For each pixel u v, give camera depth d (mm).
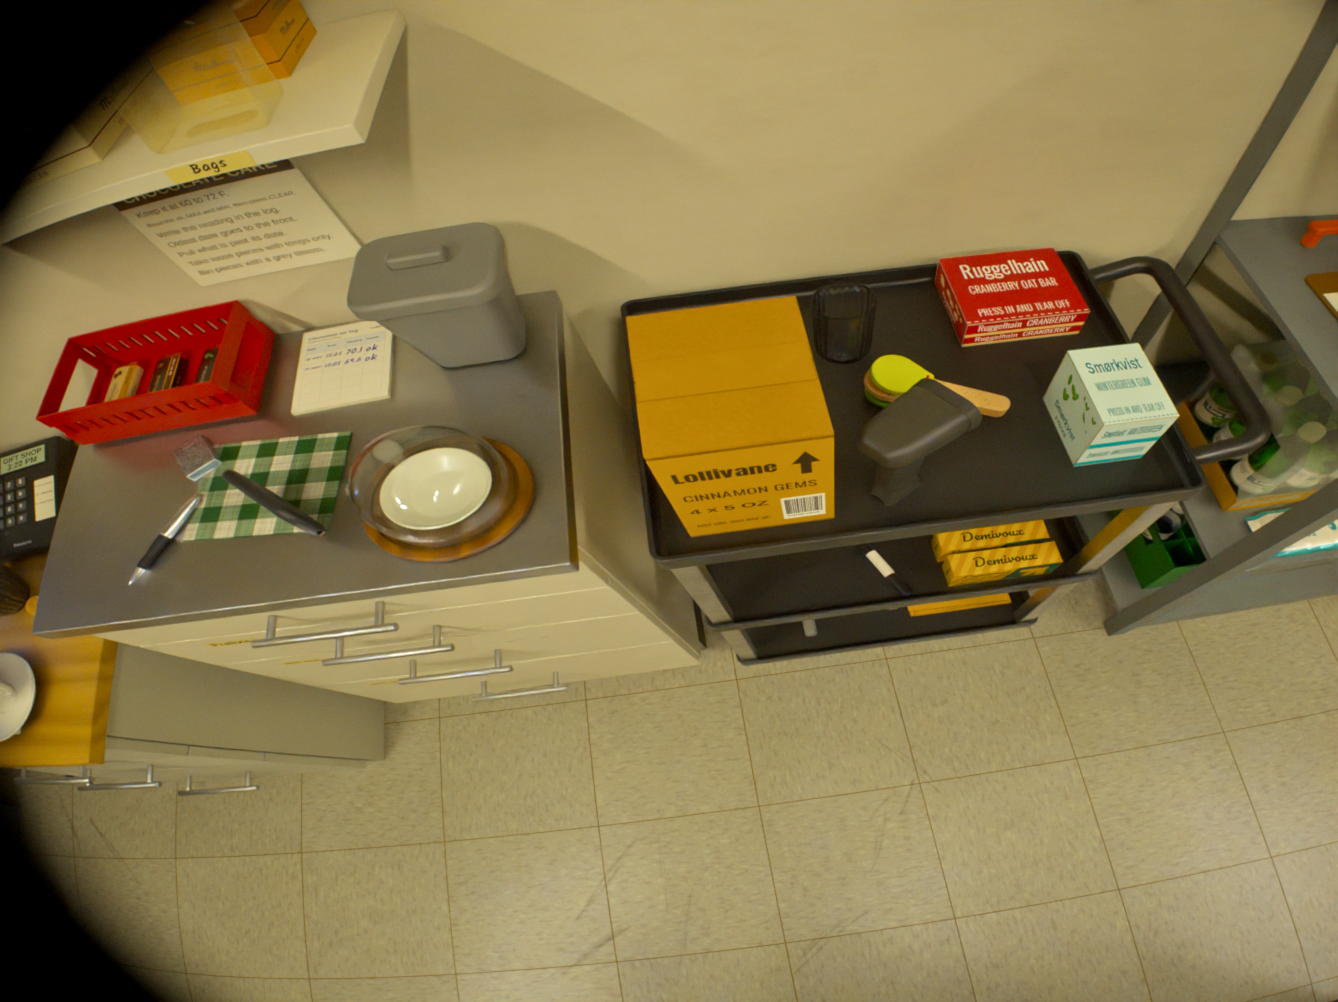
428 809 1429
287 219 710
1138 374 718
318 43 496
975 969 1265
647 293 933
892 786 1429
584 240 826
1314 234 867
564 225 799
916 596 1081
